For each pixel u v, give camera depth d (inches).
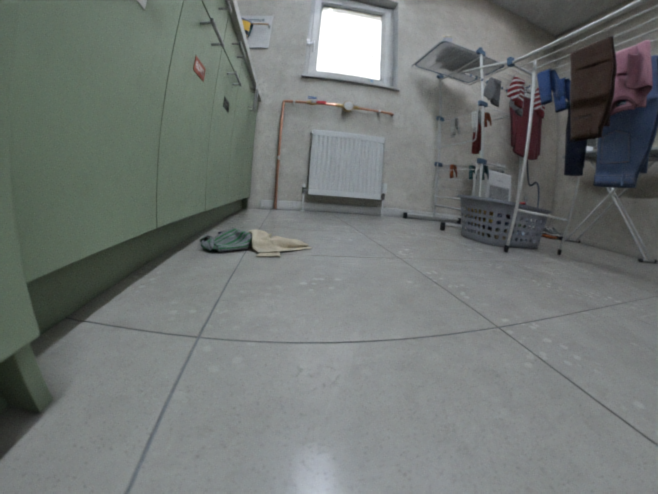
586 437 5.77
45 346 8.22
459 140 86.15
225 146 41.98
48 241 7.91
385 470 6.02
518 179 88.27
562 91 30.63
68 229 9.21
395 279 24.01
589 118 24.74
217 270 22.67
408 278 24.51
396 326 15.30
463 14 73.88
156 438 6.01
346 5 72.51
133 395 7.43
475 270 28.71
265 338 13.10
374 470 6.04
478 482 5.20
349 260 29.44
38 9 5.01
